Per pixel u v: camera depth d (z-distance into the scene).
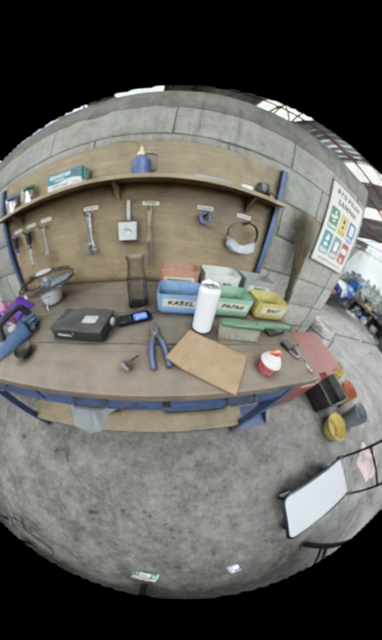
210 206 0.517
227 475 0.780
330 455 0.781
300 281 0.839
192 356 0.418
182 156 0.335
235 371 0.396
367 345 2.320
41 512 0.300
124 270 0.713
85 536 0.308
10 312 0.312
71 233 0.511
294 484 0.671
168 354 0.399
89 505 0.506
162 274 0.600
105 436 0.886
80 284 0.702
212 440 0.964
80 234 0.529
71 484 0.574
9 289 0.618
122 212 0.500
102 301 0.586
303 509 0.408
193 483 0.737
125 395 0.320
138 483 0.698
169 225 0.575
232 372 0.392
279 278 0.828
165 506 0.607
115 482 0.673
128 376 0.356
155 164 0.355
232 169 0.377
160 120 0.175
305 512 0.384
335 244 0.590
